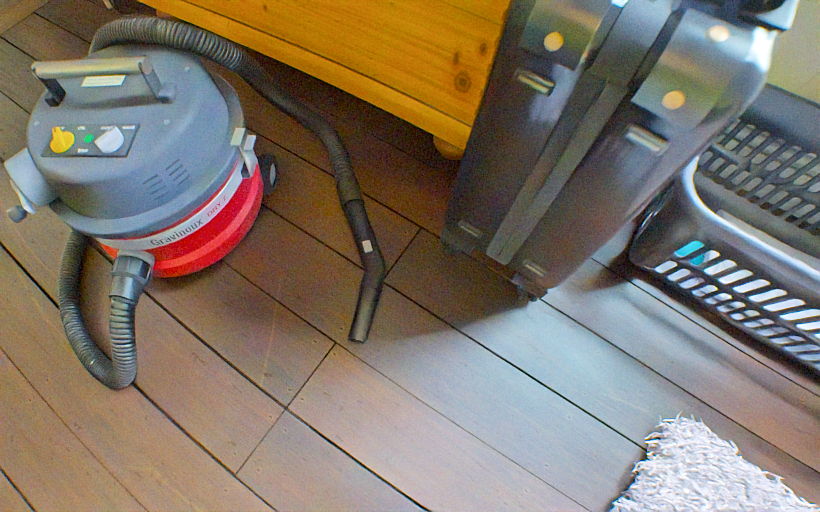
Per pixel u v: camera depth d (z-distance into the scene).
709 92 0.285
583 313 0.731
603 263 0.773
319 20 0.743
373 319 0.738
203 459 0.645
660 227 0.647
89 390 0.691
